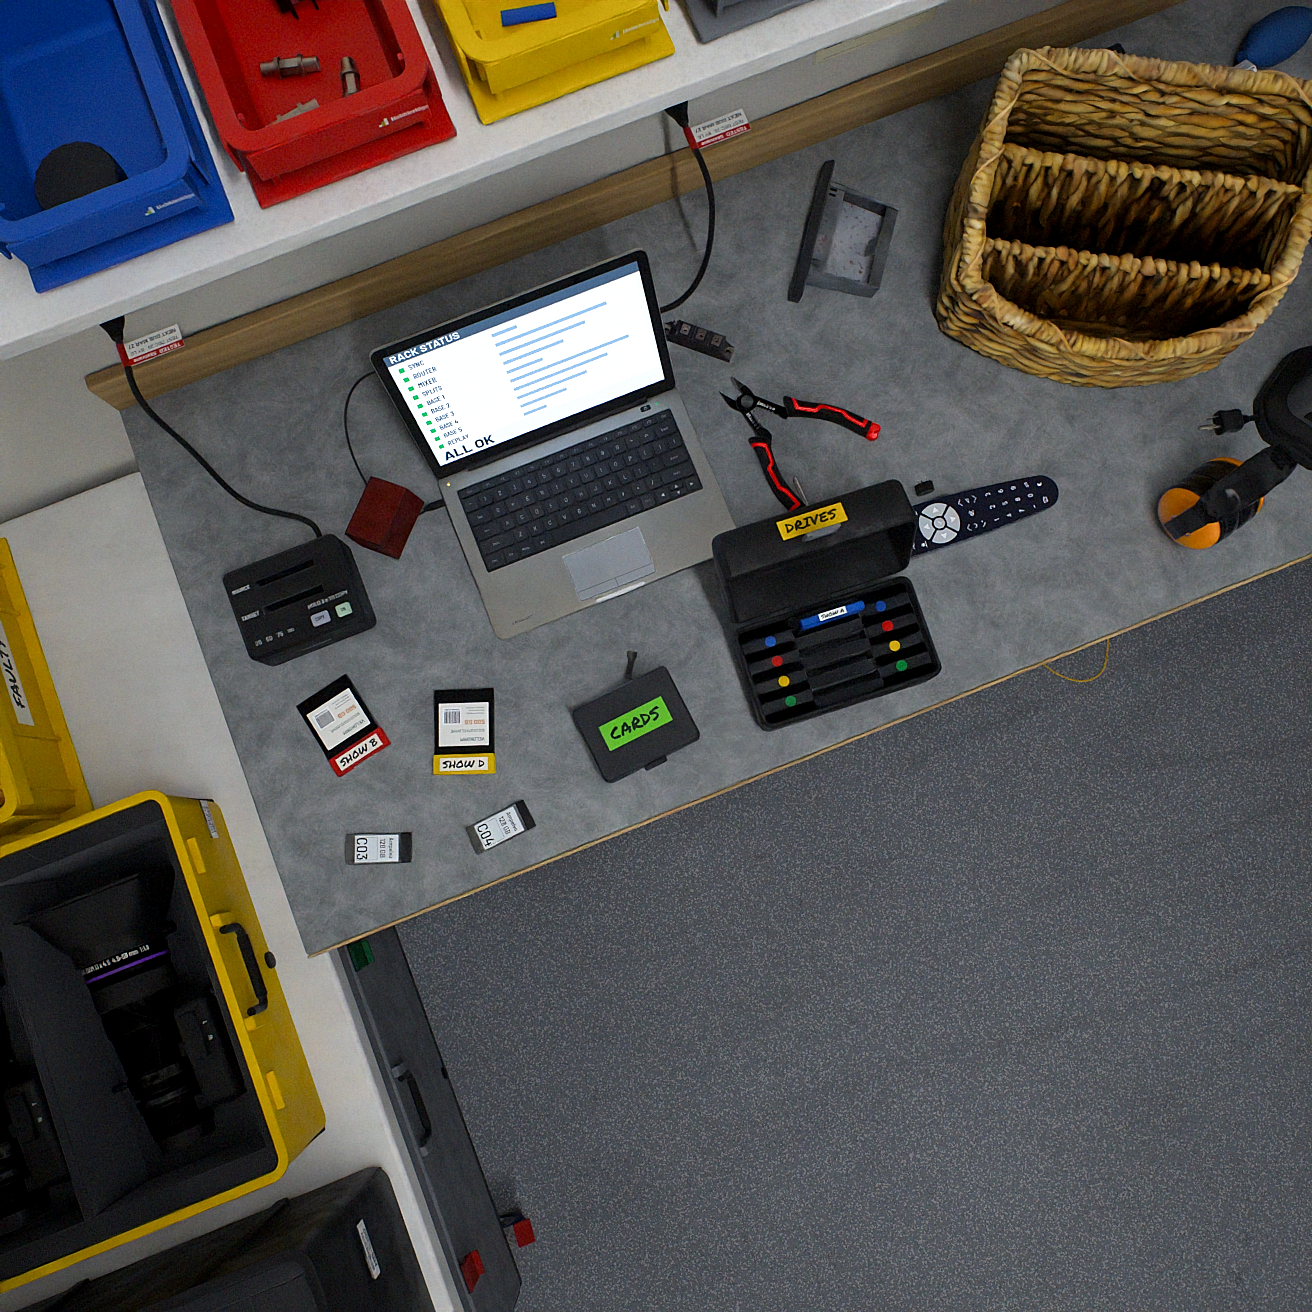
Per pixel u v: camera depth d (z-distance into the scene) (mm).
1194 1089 2087
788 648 1258
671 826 2170
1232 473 1159
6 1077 1319
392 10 750
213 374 1360
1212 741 2173
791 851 2159
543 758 1292
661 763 1254
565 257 1373
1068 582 1308
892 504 1145
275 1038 1329
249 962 1314
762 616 1309
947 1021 2112
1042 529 1317
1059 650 1297
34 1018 1263
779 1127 2092
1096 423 1333
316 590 1275
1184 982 2113
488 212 1296
